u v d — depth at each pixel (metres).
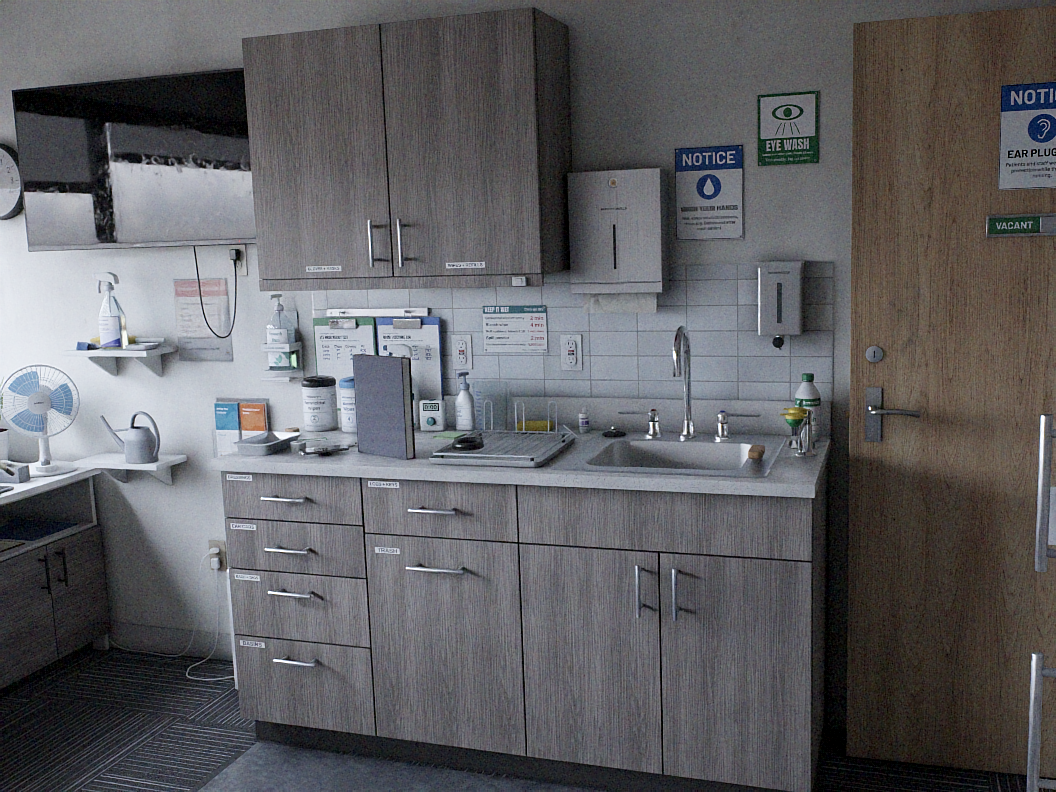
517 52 2.944
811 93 3.020
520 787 2.996
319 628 3.120
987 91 2.722
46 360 4.054
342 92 3.132
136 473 3.999
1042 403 2.797
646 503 2.738
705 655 2.749
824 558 3.033
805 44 3.009
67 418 3.904
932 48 2.743
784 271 3.046
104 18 3.740
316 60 3.143
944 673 2.977
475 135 3.020
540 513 2.837
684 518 2.711
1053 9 2.651
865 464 2.952
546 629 2.884
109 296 3.764
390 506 2.981
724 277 3.181
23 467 3.791
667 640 2.776
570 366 3.376
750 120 3.089
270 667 3.198
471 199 3.053
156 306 3.855
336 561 3.066
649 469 2.776
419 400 3.480
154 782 3.104
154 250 3.821
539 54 2.970
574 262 3.210
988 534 2.886
